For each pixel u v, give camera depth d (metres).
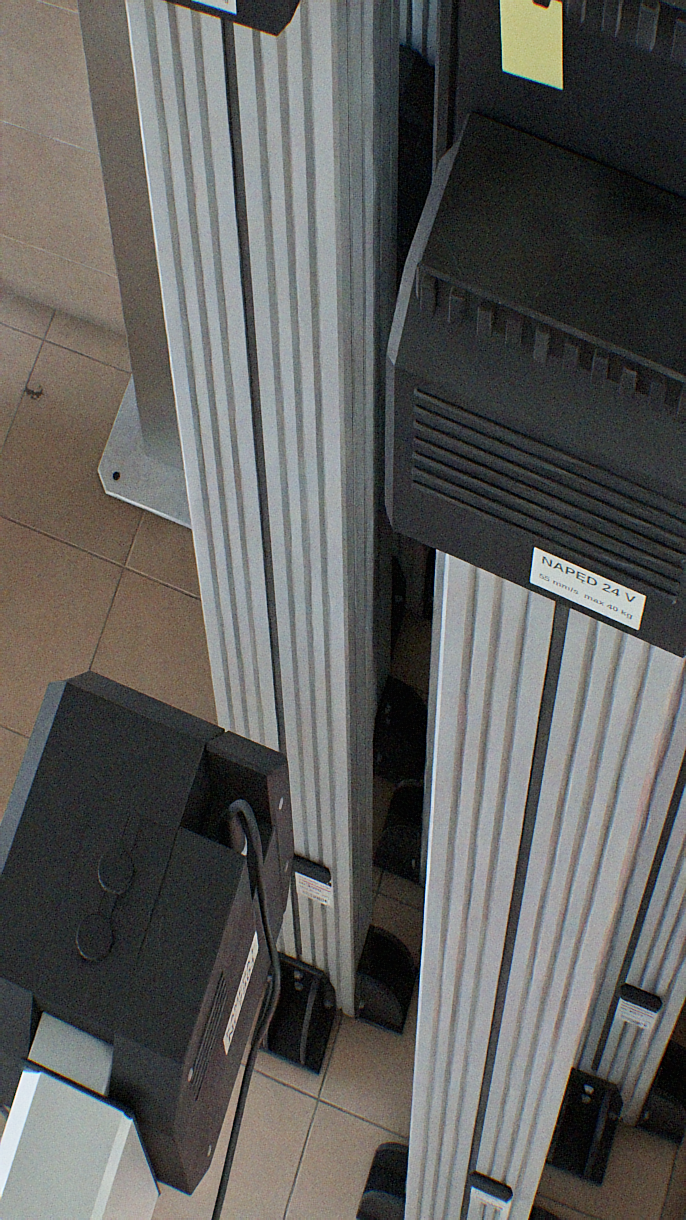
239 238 1.739
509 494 1.084
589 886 1.764
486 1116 2.401
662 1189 3.112
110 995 1.284
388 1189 3.118
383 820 3.360
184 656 3.479
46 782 1.339
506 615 1.460
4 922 1.303
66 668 3.476
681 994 2.652
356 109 1.621
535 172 1.021
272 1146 3.158
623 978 2.700
